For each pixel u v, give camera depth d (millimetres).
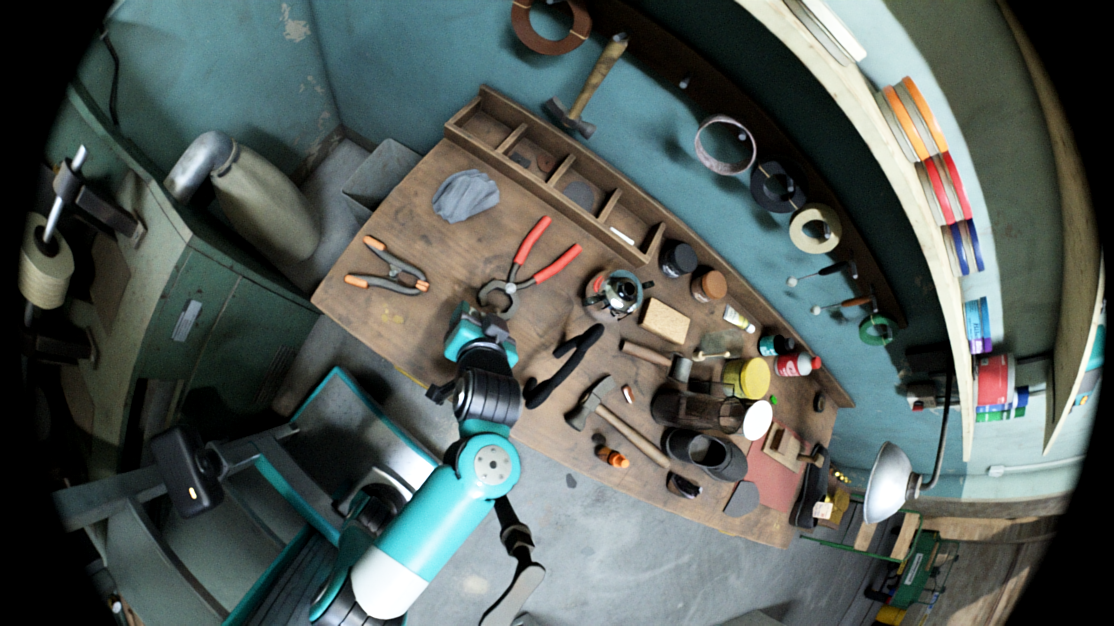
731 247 689
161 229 267
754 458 761
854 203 404
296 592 309
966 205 165
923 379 557
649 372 700
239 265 457
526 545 553
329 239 1077
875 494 420
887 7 131
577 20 349
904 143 190
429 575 251
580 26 355
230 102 480
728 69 362
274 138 752
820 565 1675
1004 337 259
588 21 345
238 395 619
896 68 189
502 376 383
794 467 795
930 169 197
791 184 390
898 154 182
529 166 691
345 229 1102
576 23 353
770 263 654
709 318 777
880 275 446
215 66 348
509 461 322
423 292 583
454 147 644
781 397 829
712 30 321
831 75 162
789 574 1544
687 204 657
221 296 435
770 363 830
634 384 684
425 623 915
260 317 611
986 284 260
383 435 921
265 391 774
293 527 572
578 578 1152
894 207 349
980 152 153
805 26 158
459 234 621
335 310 525
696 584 1313
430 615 933
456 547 278
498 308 623
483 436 324
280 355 790
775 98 357
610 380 649
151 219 256
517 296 616
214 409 514
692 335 751
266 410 822
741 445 756
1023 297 177
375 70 690
